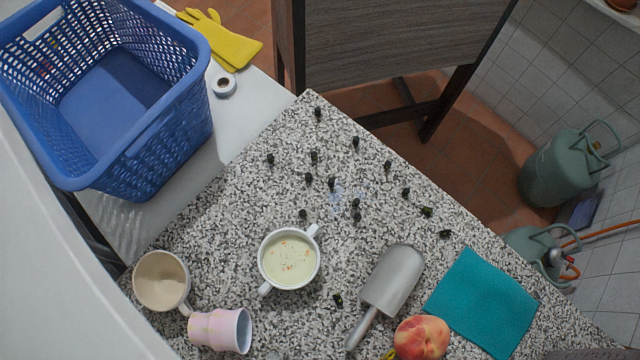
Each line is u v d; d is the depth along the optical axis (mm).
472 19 860
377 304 582
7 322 80
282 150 685
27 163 108
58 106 759
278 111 773
